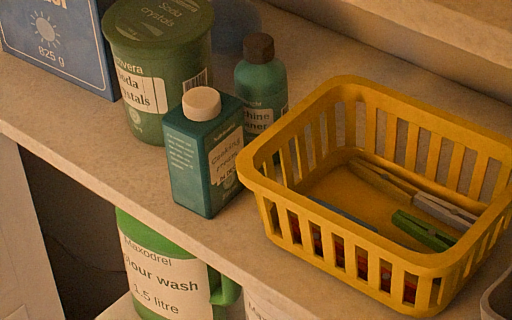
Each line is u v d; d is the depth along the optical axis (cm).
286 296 79.3
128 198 89.1
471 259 76.5
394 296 75.6
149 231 106.1
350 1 56.3
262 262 82.3
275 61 86.0
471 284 79.2
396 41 102.5
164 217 87.0
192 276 108.2
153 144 94.2
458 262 70.2
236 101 83.3
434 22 52.8
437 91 98.6
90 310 203.9
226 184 86.1
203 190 84.1
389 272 78.7
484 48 51.4
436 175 85.6
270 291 80.4
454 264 70.0
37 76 104.2
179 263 106.9
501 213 73.7
